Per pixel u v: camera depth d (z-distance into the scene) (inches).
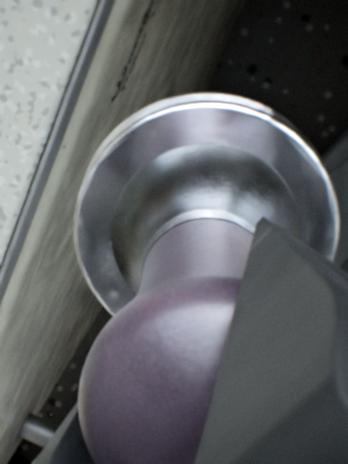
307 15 43.57
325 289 3.79
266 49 44.44
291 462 3.11
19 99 13.03
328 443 3.03
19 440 28.22
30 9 12.60
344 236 37.72
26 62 12.84
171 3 18.23
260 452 3.23
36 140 13.17
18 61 12.86
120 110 17.86
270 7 43.80
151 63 19.30
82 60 12.76
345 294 3.82
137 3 14.42
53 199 15.02
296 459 3.10
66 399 52.70
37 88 12.92
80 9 12.46
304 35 43.87
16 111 13.09
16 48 12.81
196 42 27.25
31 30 12.69
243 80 45.12
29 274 15.83
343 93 44.31
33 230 14.98
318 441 3.05
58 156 14.46
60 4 12.49
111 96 16.00
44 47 12.72
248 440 3.35
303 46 44.04
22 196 13.52
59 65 12.76
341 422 3.00
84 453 6.38
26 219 13.82
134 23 14.98
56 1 12.49
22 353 19.64
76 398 52.54
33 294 17.36
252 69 44.86
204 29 27.94
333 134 45.01
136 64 17.23
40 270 16.88
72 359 51.83
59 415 53.12
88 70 13.41
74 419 6.49
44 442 27.21
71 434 6.40
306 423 3.10
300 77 44.50
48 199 14.87
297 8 43.56
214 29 31.72
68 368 52.06
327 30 43.58
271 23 44.02
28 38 12.73
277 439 3.18
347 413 2.99
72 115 14.19
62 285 21.29
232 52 44.81
